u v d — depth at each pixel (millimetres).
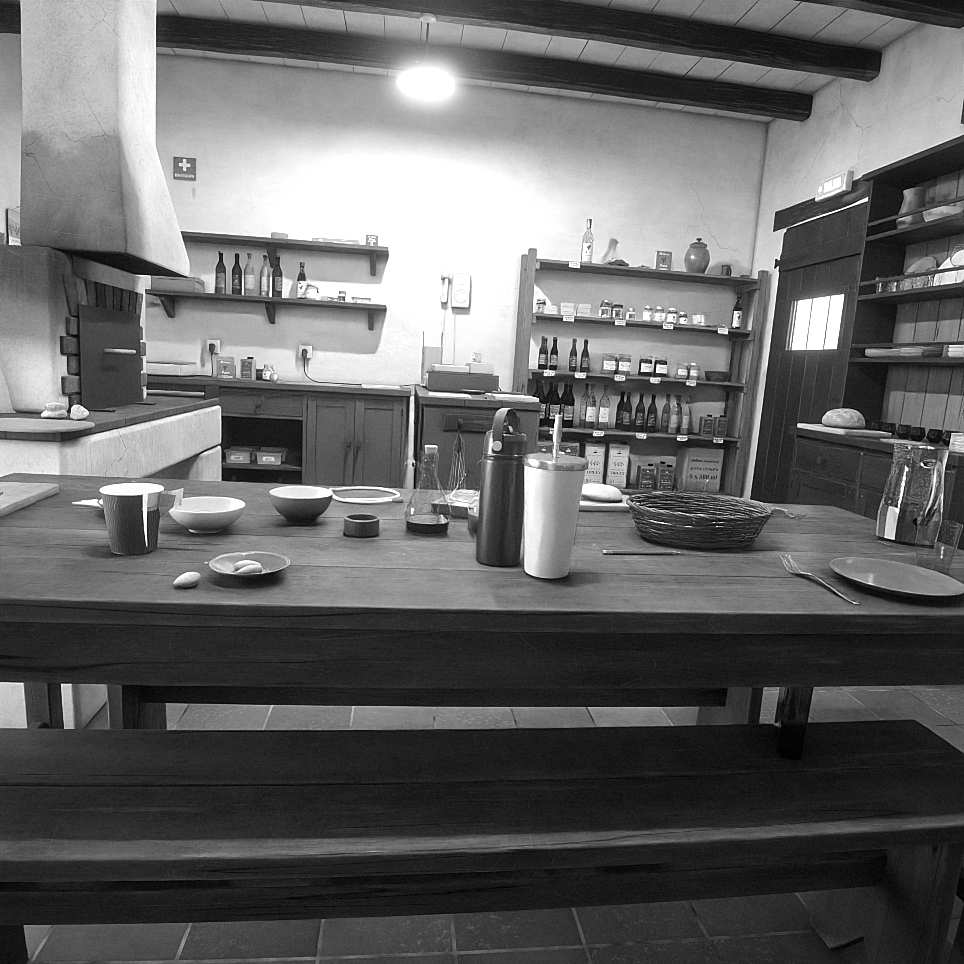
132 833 837
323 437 4074
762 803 984
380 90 4198
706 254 4372
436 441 3136
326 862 829
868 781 1052
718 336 4748
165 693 1580
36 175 1971
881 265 3170
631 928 1280
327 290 4379
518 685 959
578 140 4394
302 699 1619
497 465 1023
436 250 4415
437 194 4353
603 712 2121
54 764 962
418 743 1091
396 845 853
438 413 3114
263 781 964
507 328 4561
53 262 1924
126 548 979
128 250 1999
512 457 1022
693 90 3916
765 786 1027
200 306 4304
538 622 876
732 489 4666
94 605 804
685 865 1079
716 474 4666
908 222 2960
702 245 4374
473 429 3124
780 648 1000
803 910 1344
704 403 4825
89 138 2013
